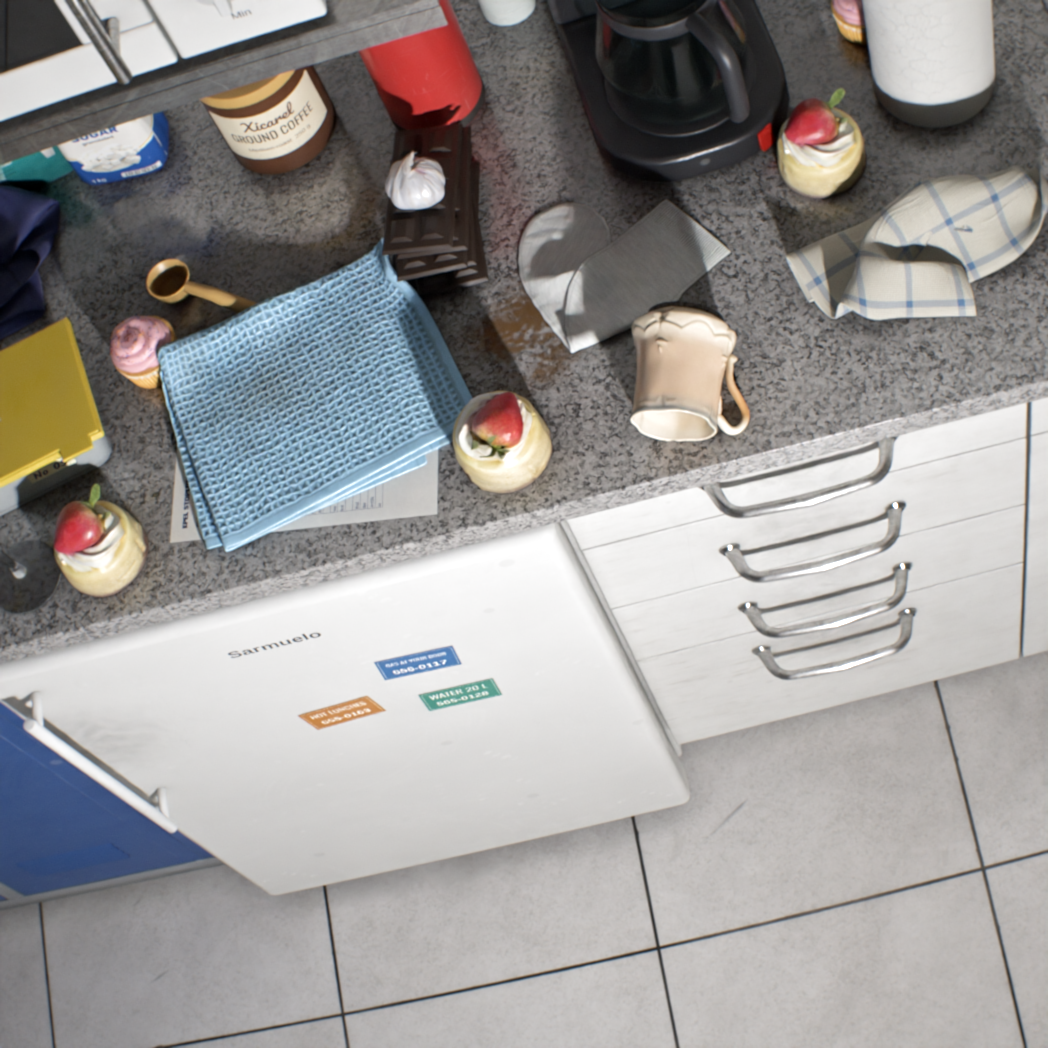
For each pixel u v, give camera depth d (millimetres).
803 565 1753
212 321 1716
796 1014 2226
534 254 1664
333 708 1862
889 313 1549
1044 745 2291
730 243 1627
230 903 2446
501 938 2348
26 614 1634
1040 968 2179
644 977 2287
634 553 1758
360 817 2164
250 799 2055
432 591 1665
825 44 1694
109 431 1693
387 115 1770
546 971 2318
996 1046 2153
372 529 1590
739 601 1897
